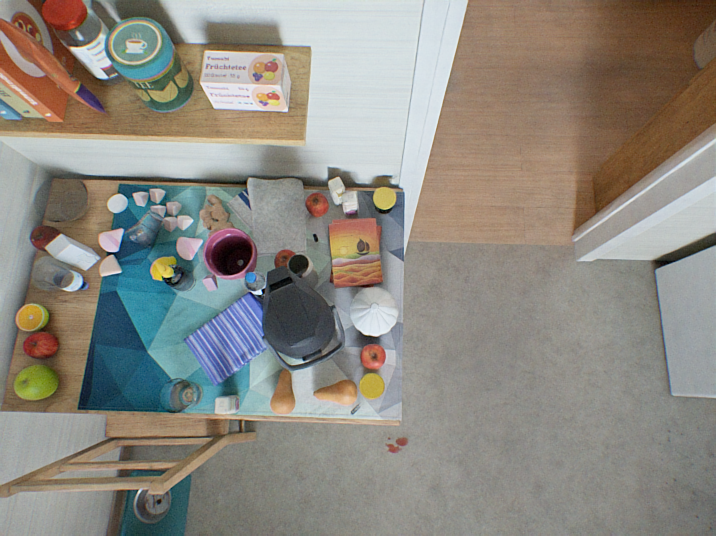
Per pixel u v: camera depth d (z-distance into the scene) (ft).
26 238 4.405
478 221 7.065
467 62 7.774
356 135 3.754
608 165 6.723
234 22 2.639
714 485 6.093
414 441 6.288
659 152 5.536
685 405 6.343
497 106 7.555
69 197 4.606
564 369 6.489
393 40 2.723
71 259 4.155
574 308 6.702
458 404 6.397
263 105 2.634
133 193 4.599
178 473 3.794
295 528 6.051
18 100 2.534
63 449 5.035
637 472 6.145
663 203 4.861
